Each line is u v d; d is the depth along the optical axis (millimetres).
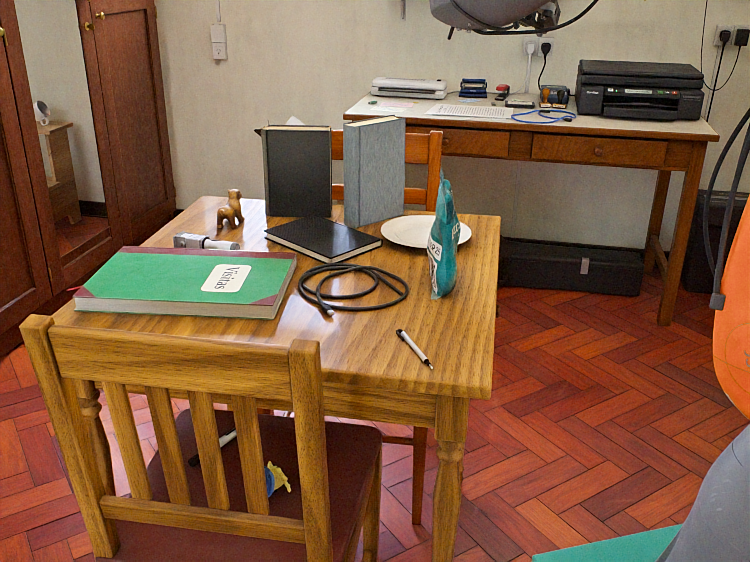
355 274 1352
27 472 1946
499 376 2411
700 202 2865
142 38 3099
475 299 1262
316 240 1456
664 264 2831
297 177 1594
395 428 2144
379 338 1132
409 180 3342
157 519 1033
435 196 1837
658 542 837
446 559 1204
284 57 3232
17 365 2437
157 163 3332
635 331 2707
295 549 1110
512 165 3215
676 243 2610
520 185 3243
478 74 3087
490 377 1035
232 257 1347
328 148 1565
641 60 2932
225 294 1204
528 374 2425
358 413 1123
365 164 1530
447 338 1135
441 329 1161
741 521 609
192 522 1024
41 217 2544
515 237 3347
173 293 1205
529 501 1868
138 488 1009
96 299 1194
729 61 2867
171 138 3508
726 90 2912
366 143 1513
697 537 661
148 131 3225
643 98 2700
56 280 2663
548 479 1946
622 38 2914
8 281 2422
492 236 1538
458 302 1250
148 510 1025
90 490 1015
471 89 2966
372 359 1074
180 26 3274
